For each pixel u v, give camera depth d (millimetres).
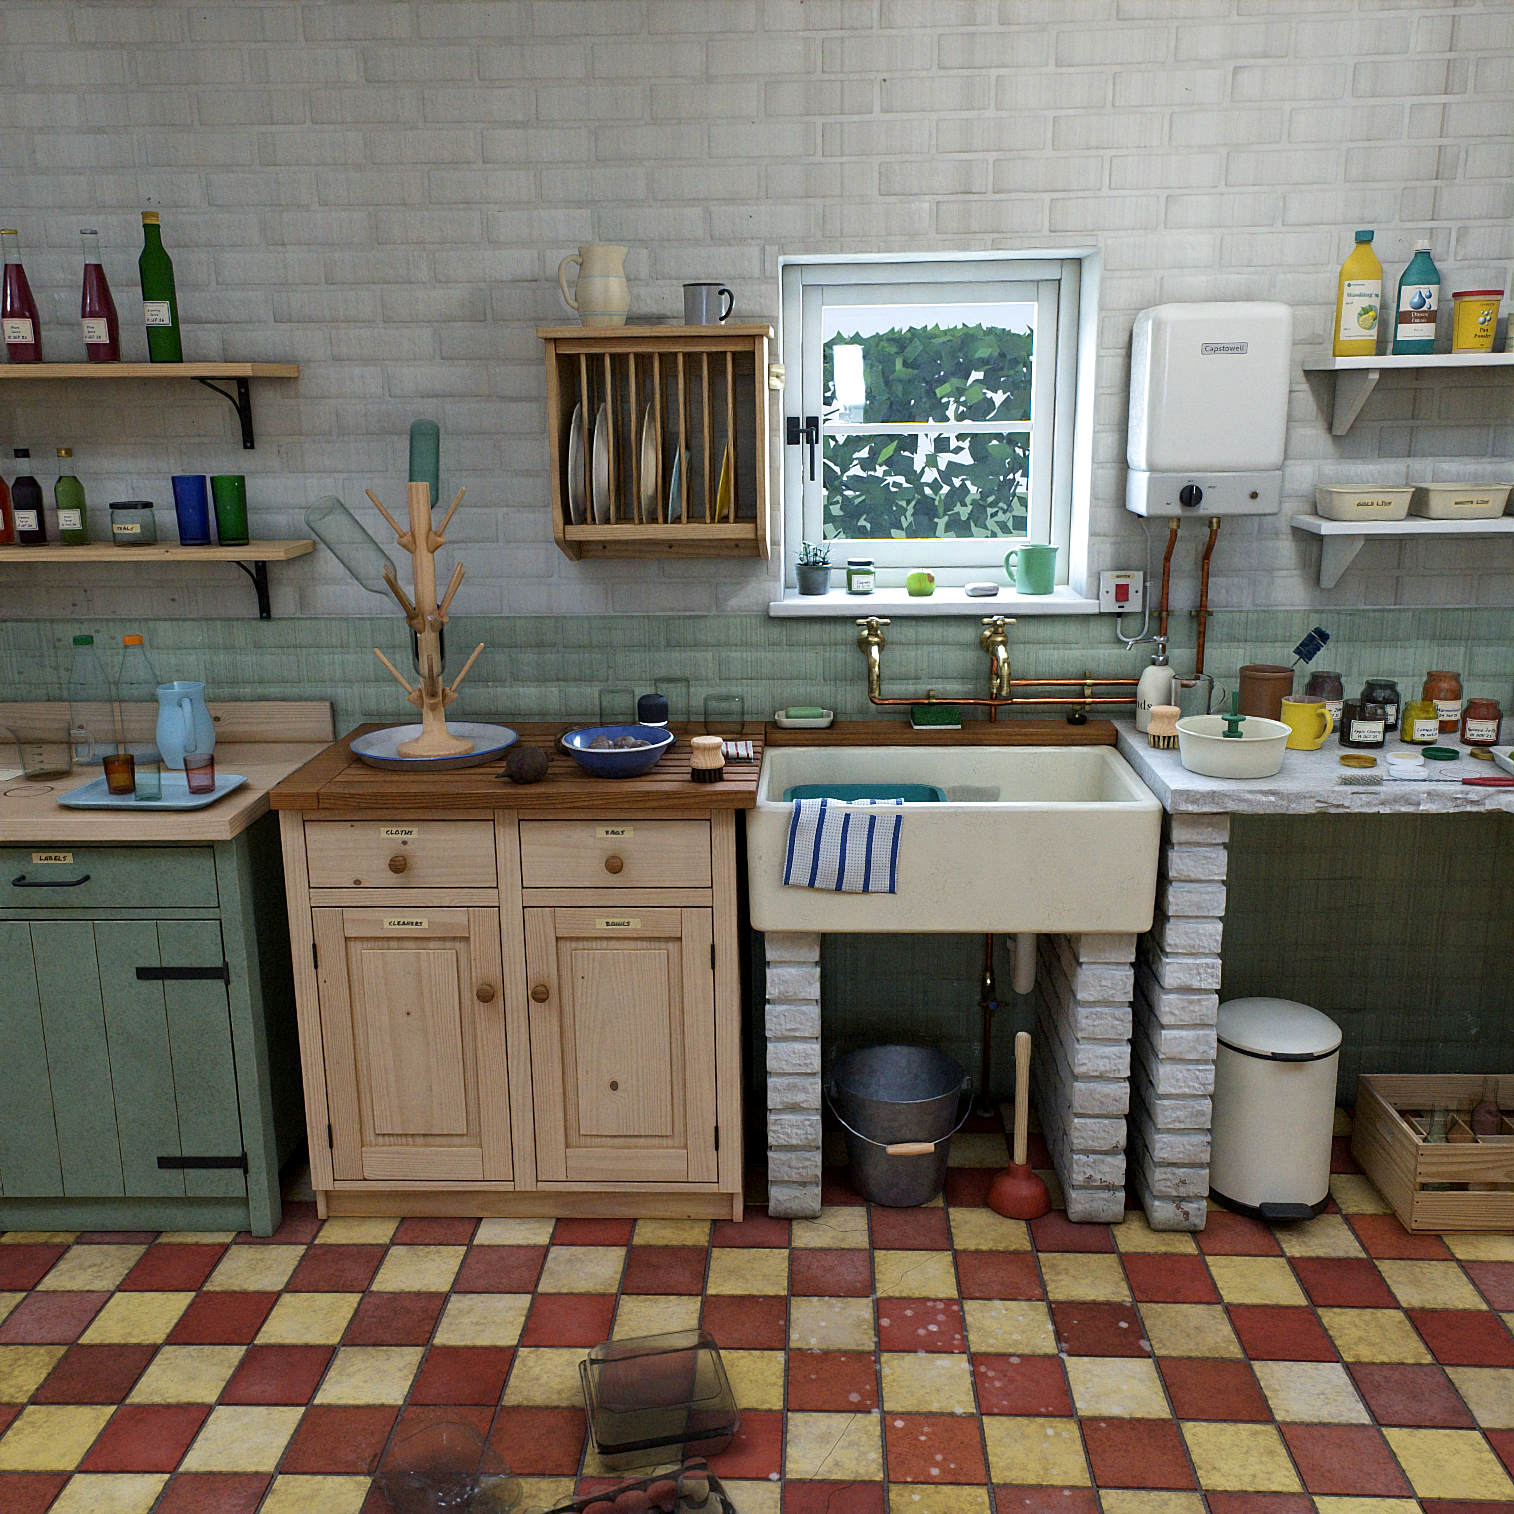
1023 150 2964
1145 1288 2737
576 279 3056
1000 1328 2625
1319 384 3045
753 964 3394
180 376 2889
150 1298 2756
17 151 3048
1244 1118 2925
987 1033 3336
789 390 3302
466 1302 2722
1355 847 3270
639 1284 2766
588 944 2826
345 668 3271
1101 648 3191
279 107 3005
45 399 3162
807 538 3400
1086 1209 2931
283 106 3004
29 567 3251
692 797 2702
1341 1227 2928
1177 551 3134
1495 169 2936
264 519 3202
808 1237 2908
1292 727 2922
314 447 3161
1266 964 3340
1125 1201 3024
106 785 2927
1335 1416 2402
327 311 3094
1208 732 2879
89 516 3219
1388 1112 2987
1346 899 3296
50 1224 2978
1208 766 2736
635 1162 2920
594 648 3239
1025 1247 2868
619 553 3162
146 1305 2735
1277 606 3154
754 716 3259
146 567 3237
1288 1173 2922
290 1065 3070
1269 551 3126
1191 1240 2886
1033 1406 2428
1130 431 3019
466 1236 2933
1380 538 3112
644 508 2931
